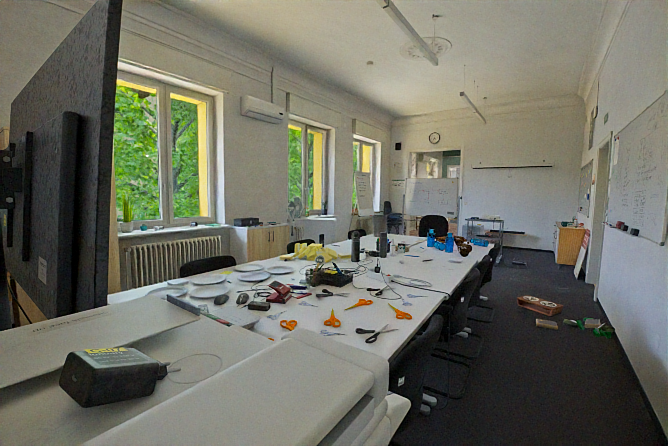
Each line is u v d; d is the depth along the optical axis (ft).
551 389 6.612
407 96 22.565
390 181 30.276
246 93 15.571
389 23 12.774
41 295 2.143
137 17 11.168
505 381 6.932
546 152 22.523
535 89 20.258
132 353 0.906
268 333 4.052
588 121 18.902
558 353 8.160
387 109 26.213
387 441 0.888
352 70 17.902
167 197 13.403
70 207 1.897
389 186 30.377
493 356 8.037
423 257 9.189
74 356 0.795
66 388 0.768
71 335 1.094
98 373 0.737
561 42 13.826
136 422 0.592
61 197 1.861
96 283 1.708
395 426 0.952
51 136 2.014
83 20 1.943
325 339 0.988
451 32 13.361
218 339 1.228
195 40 13.104
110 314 1.294
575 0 10.715
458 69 17.397
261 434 0.579
